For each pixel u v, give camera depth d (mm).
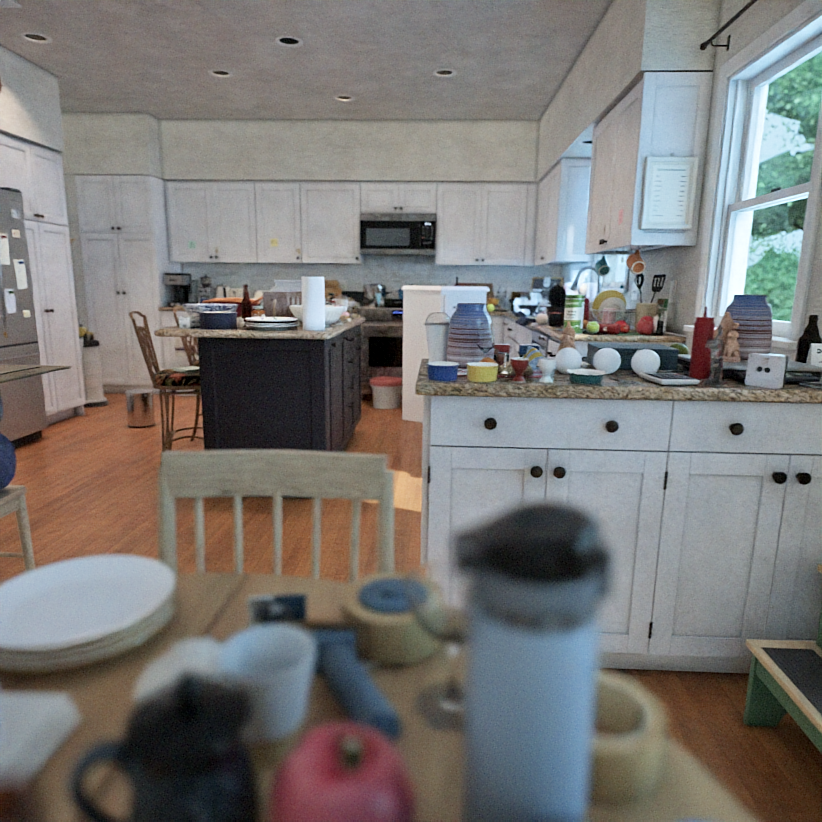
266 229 6253
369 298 6336
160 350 6271
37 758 504
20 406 4252
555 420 1664
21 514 2125
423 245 6135
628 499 1708
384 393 5799
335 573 2496
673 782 498
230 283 6687
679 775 505
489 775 380
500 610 356
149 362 3781
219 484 1026
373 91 5103
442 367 1649
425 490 1743
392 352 6546
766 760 1532
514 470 1706
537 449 1683
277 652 551
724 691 1794
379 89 5049
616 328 3216
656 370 1794
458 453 1696
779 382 1605
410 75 4704
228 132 6053
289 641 548
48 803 471
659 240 3082
